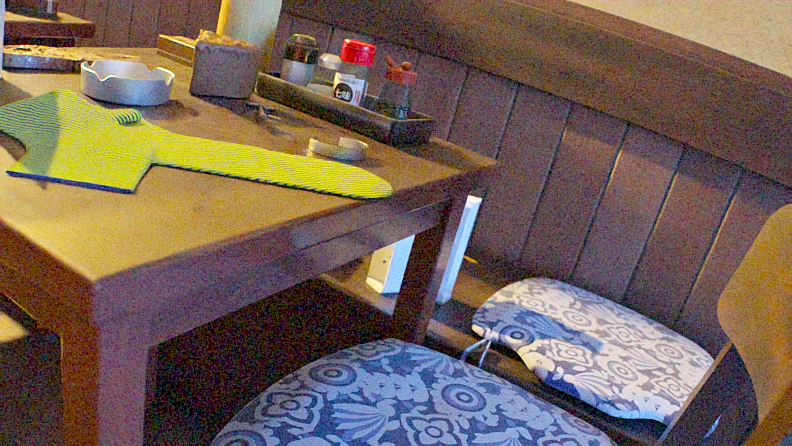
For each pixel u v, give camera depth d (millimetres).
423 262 834
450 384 726
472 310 1046
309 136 675
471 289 1120
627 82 1053
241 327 1138
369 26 1245
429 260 829
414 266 842
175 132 571
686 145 1058
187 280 375
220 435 567
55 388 1227
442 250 822
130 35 1583
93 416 389
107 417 394
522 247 1256
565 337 972
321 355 1068
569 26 1070
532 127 1176
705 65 985
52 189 393
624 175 1123
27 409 1151
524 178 1212
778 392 452
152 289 351
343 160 623
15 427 1100
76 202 385
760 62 959
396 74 740
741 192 1034
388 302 992
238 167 515
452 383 729
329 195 518
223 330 1163
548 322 1000
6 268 417
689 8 986
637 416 844
